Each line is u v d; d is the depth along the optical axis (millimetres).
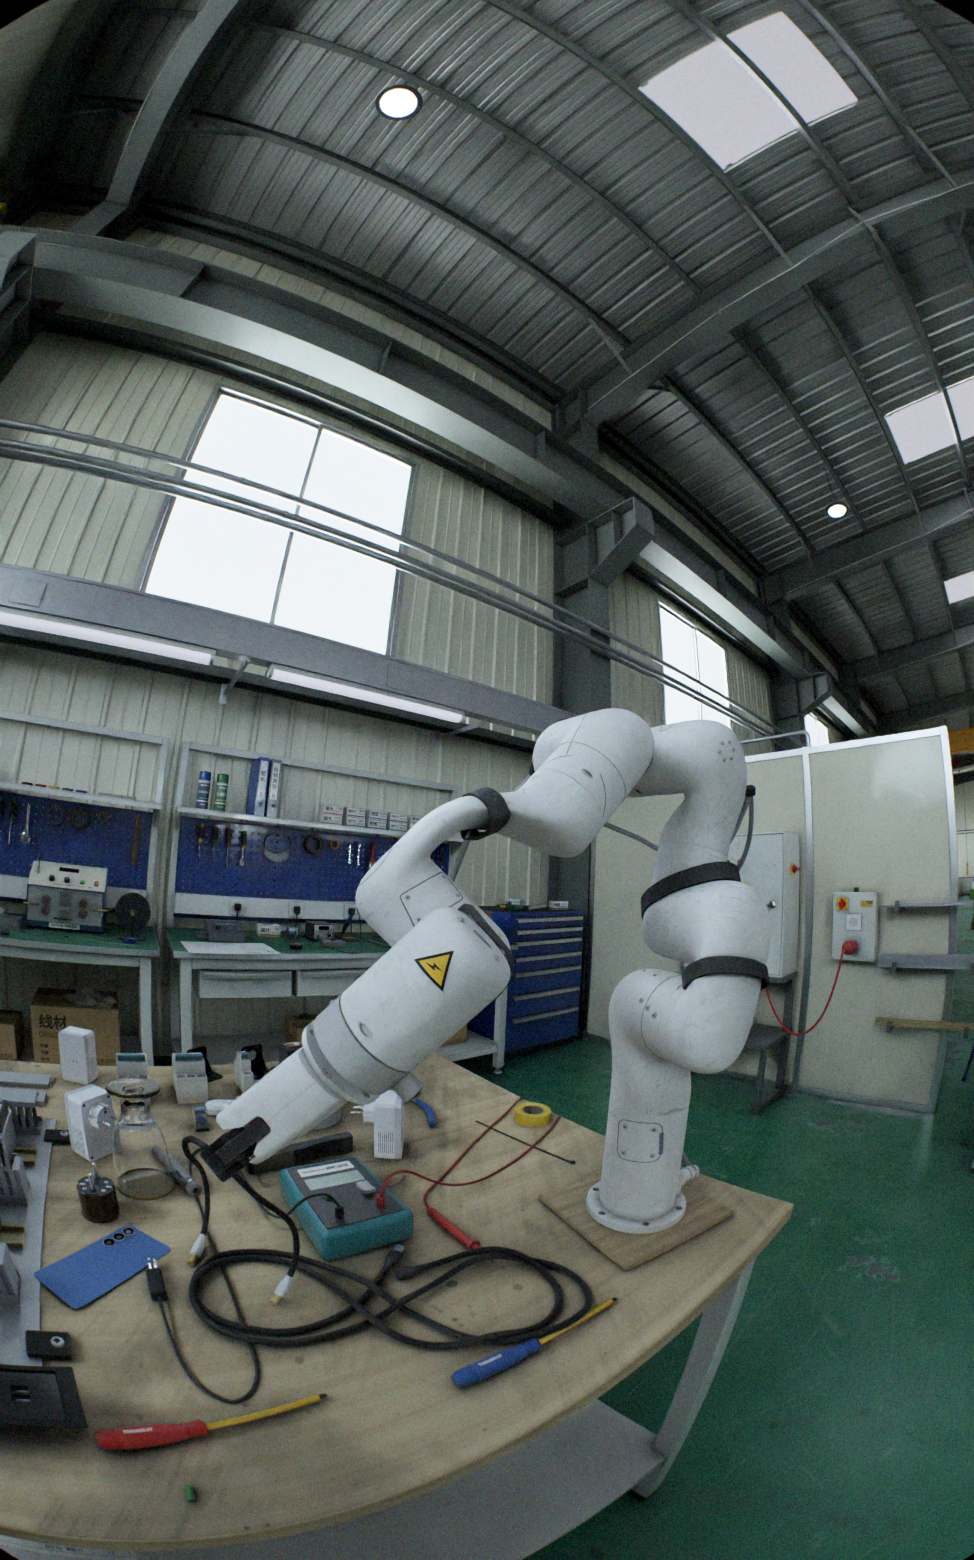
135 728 2502
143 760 2521
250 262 2898
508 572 4391
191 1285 291
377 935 3118
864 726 10205
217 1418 157
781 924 2437
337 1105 310
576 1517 245
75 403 2161
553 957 3433
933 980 1932
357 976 2436
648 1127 486
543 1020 3369
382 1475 138
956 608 8423
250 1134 297
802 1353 648
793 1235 1169
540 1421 200
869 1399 410
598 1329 307
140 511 2524
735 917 465
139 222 2112
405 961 325
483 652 4117
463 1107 828
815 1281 914
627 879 3614
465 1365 264
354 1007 323
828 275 2949
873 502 6134
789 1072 2437
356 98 1588
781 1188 1472
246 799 2866
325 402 3280
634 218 2845
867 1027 2154
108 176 1587
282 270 3087
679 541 5213
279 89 1329
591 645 4110
